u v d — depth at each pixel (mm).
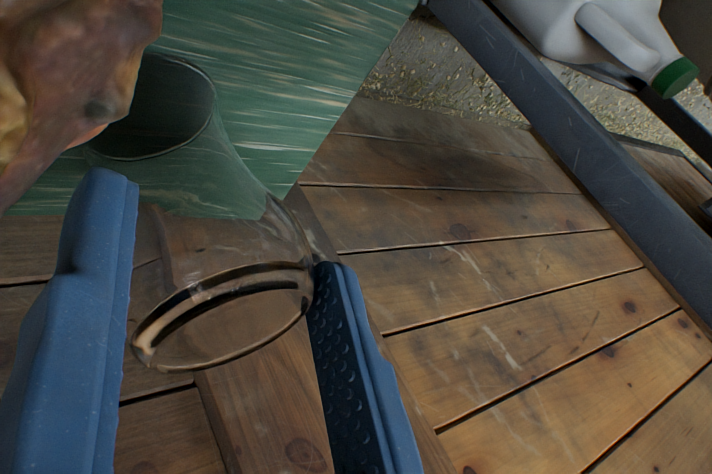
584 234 1283
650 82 577
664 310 1245
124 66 79
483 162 1228
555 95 531
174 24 157
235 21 166
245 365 499
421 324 722
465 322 774
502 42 573
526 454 660
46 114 70
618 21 574
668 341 1137
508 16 654
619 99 1725
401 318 700
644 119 2002
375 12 190
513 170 1304
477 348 749
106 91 78
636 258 1378
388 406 130
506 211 1118
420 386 637
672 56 558
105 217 108
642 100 1176
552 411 748
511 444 657
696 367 1127
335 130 940
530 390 752
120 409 431
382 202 868
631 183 481
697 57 908
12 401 80
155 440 430
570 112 520
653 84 573
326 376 143
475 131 1338
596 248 1265
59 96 70
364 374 134
